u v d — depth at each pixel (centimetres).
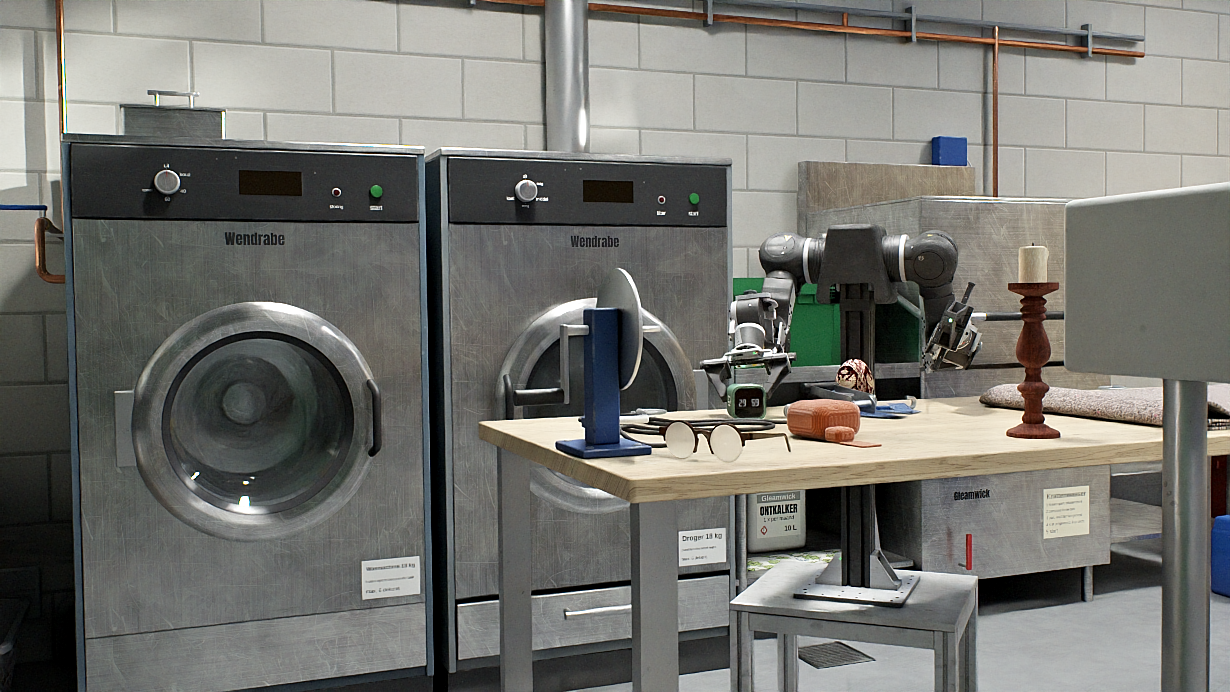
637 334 151.4
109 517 272.8
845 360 238.6
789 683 266.0
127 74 354.8
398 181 295.0
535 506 311.6
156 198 274.1
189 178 276.7
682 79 423.3
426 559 301.5
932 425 186.4
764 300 213.1
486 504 306.5
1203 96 517.1
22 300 346.1
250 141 281.8
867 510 238.0
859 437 171.5
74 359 269.4
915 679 325.3
